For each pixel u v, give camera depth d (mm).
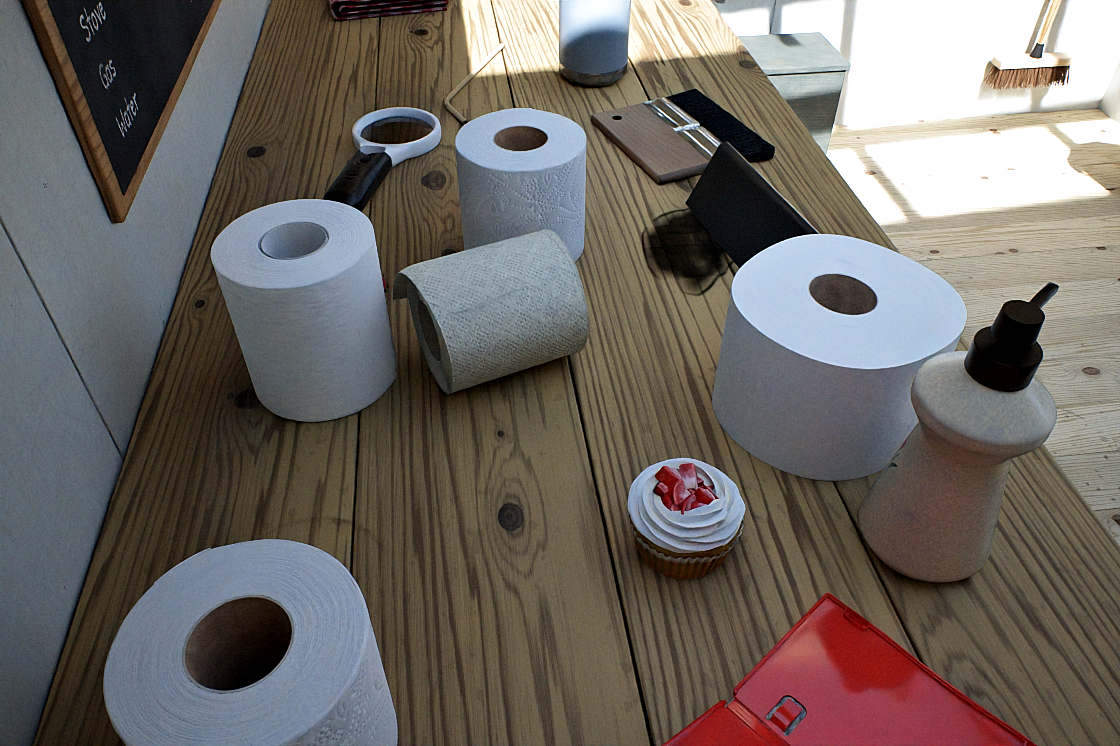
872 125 2865
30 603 439
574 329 584
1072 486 544
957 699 438
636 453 565
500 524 521
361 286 539
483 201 666
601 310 677
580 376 620
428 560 502
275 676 341
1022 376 401
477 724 429
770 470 554
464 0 1189
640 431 580
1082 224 2418
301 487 543
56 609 464
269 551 385
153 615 361
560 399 602
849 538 514
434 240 749
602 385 613
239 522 522
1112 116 2900
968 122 2883
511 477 549
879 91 2805
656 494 485
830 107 2472
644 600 483
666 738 424
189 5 781
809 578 494
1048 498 537
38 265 479
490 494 538
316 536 515
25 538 439
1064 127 2857
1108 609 479
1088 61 2836
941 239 2360
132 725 326
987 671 451
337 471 553
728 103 951
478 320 552
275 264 525
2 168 450
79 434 509
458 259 570
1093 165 2668
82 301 529
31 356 462
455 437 575
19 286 456
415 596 484
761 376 523
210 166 833
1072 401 1889
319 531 517
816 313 519
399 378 618
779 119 923
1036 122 2884
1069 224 2417
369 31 1105
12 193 458
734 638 465
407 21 1130
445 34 1097
